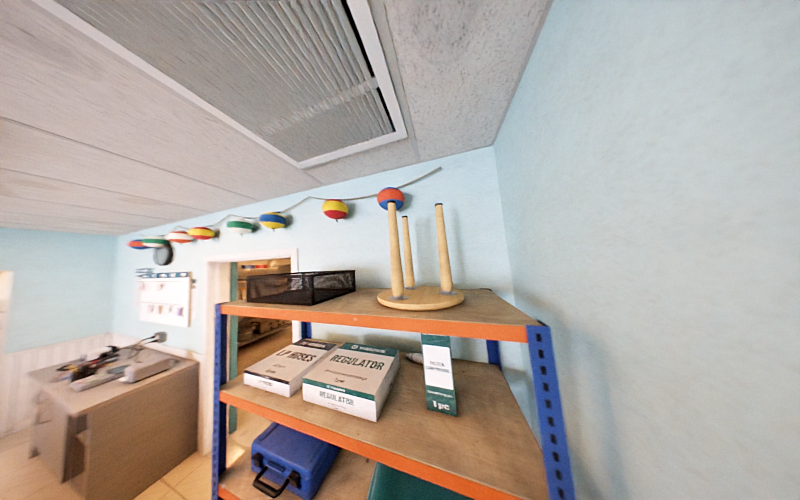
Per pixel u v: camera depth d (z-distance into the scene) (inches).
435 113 20.49
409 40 13.64
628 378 9.33
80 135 21.38
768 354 5.09
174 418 44.55
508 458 13.00
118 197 38.88
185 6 11.44
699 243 6.24
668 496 8.02
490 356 24.99
